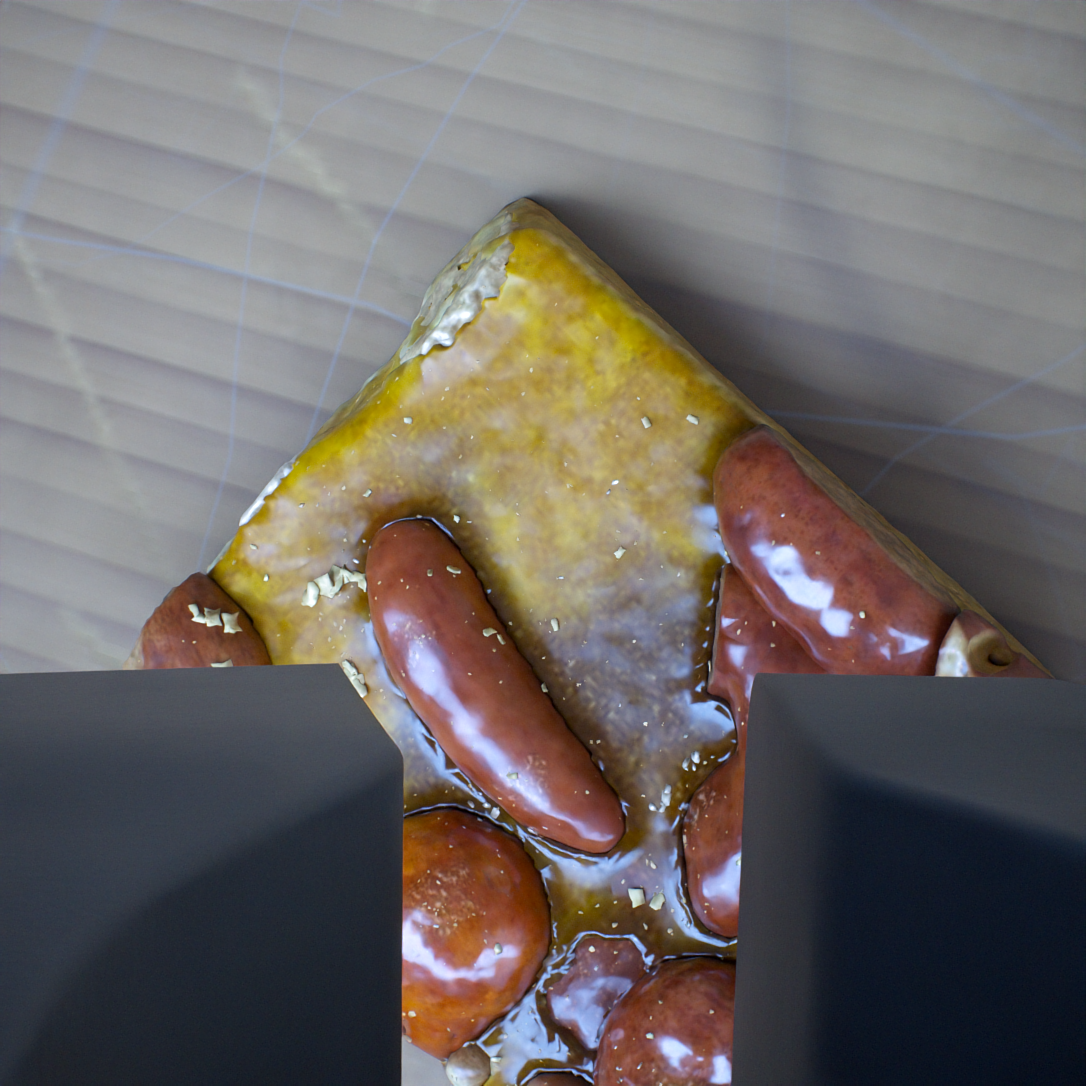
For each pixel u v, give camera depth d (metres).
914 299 0.175
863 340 0.176
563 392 0.174
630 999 0.168
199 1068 0.064
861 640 0.162
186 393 0.192
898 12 0.176
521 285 0.175
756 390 0.178
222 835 0.065
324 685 0.094
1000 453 0.172
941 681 0.099
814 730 0.085
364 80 0.188
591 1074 0.171
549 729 0.171
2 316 0.197
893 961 0.075
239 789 0.072
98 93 0.195
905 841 0.074
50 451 0.195
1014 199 0.173
